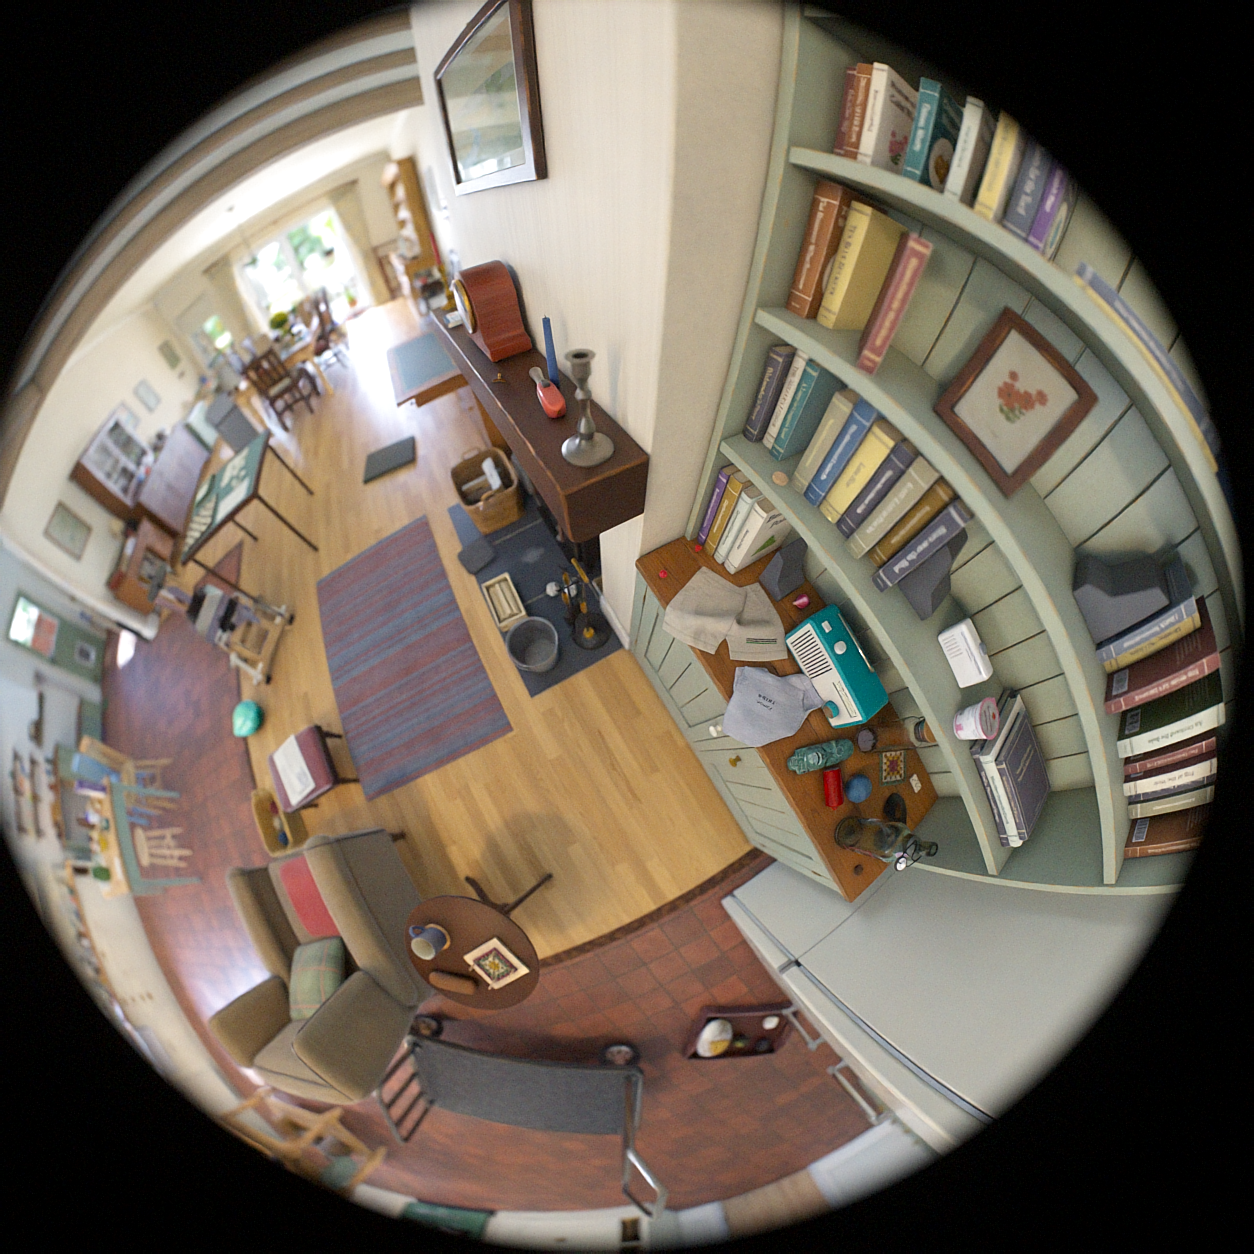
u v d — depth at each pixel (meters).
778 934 0.754
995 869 0.276
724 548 0.867
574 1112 0.503
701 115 0.108
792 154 0.137
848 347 0.333
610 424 0.639
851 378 0.319
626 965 1.096
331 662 1.670
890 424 0.381
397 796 1.411
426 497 2.090
